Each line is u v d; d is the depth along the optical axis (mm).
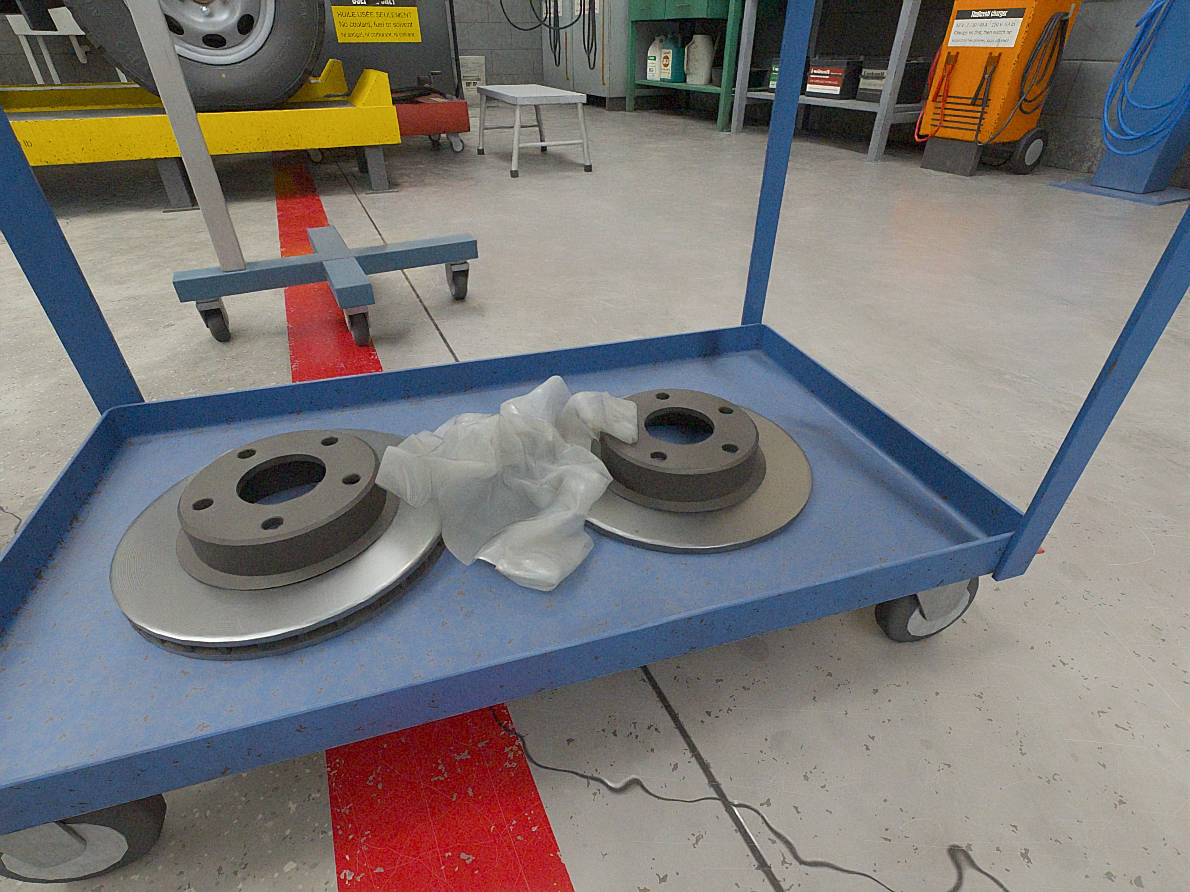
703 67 4112
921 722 518
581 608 447
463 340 1177
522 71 5748
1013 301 1341
